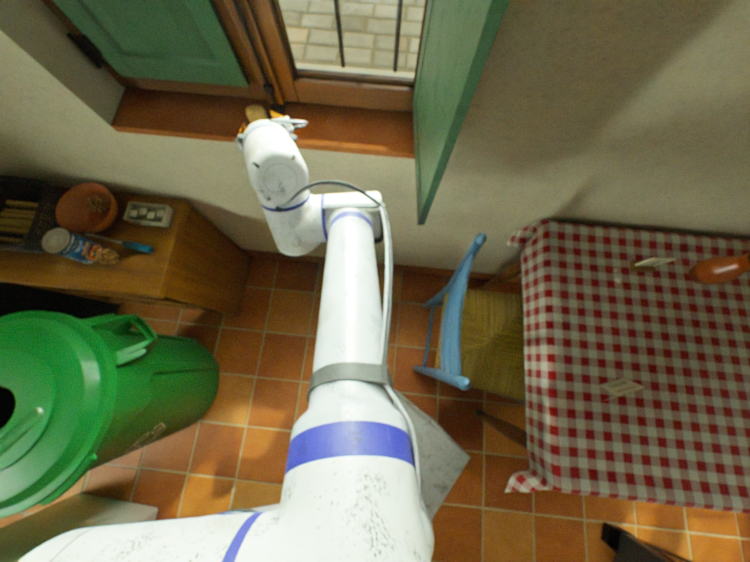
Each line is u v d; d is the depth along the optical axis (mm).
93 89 684
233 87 686
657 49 440
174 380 1145
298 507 185
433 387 1505
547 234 899
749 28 404
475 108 573
